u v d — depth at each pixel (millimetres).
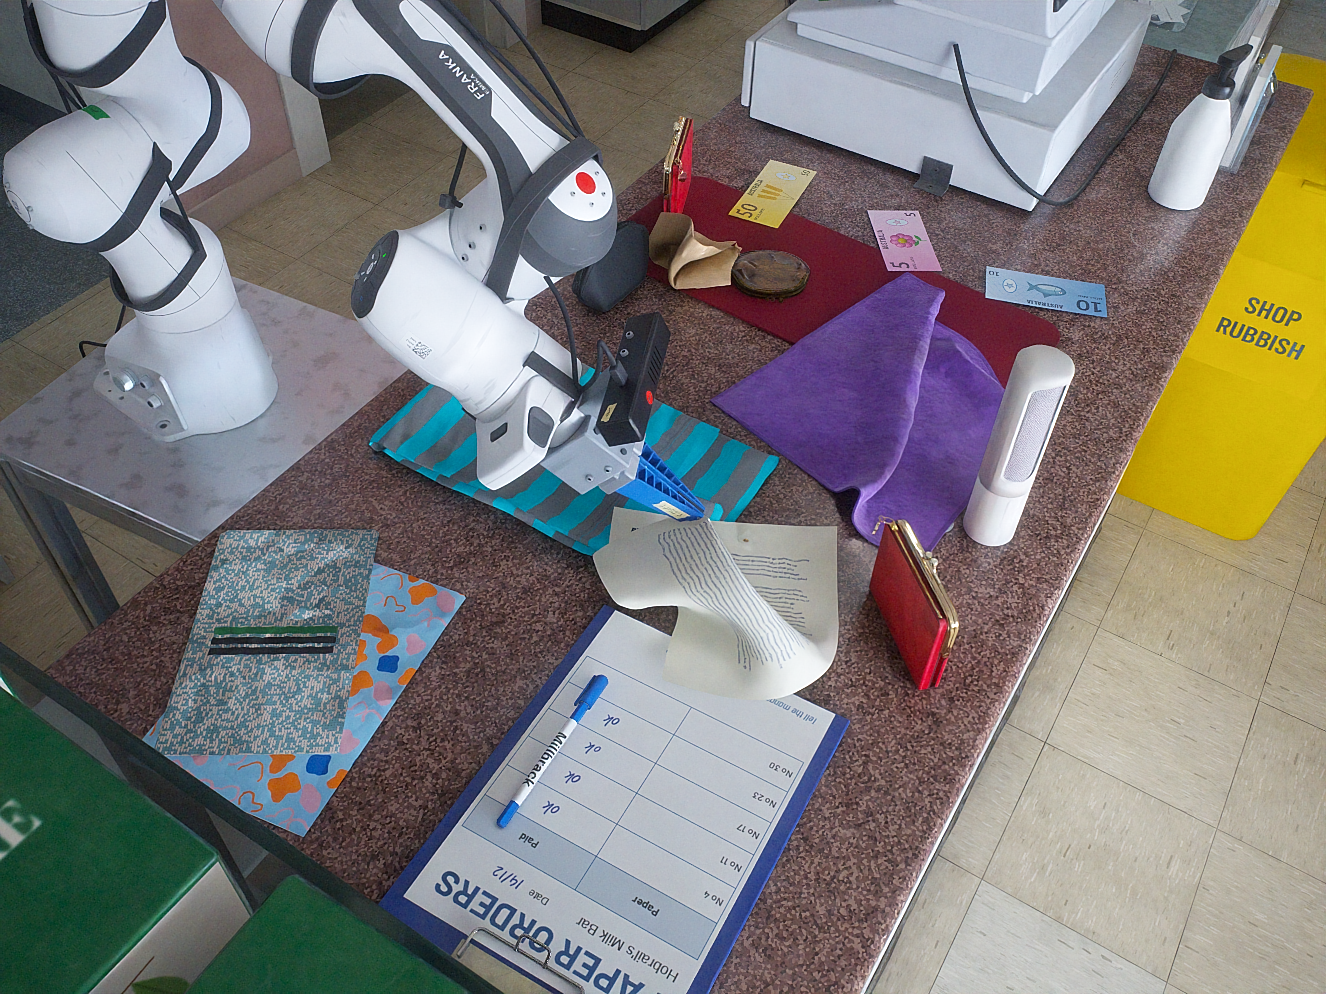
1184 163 1424
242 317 1354
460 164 895
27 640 2144
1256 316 2033
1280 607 2269
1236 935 1823
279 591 1022
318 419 1402
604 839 868
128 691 952
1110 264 1388
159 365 1323
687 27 3879
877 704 961
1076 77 1462
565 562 1055
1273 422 2151
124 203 1141
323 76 875
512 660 981
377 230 3049
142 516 1293
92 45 1022
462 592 1029
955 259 1387
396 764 912
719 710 947
